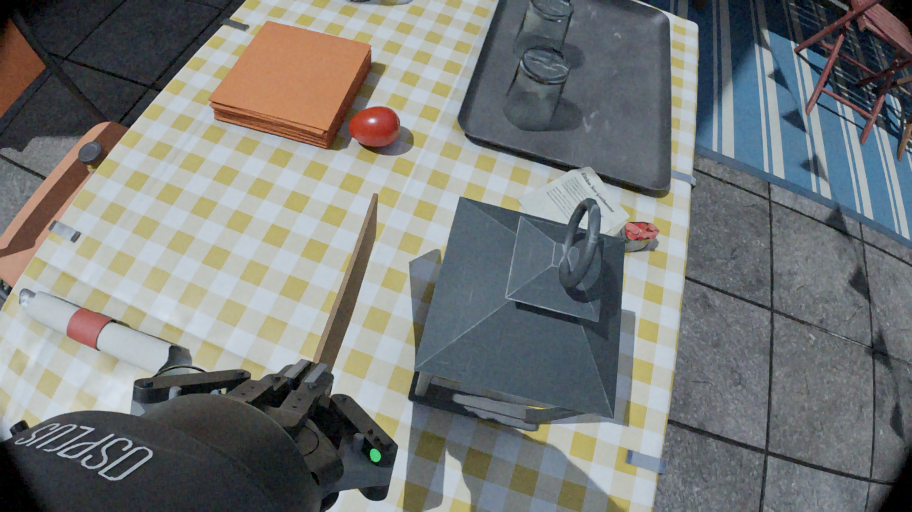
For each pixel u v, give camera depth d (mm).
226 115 556
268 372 437
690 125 666
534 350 262
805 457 1179
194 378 202
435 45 675
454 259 300
